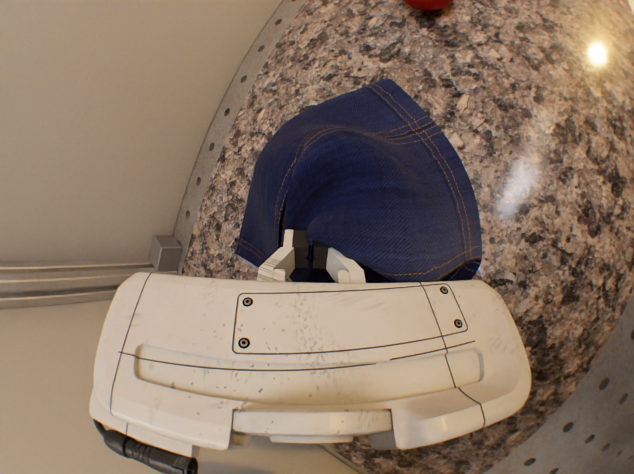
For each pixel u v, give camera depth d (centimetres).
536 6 8.9
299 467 17.1
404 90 16.9
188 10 16.9
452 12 13.8
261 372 7.8
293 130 16.9
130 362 6.9
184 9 16.5
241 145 25.6
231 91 27.7
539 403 10.7
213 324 8.8
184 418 5.9
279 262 12.5
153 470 10.3
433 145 15.6
